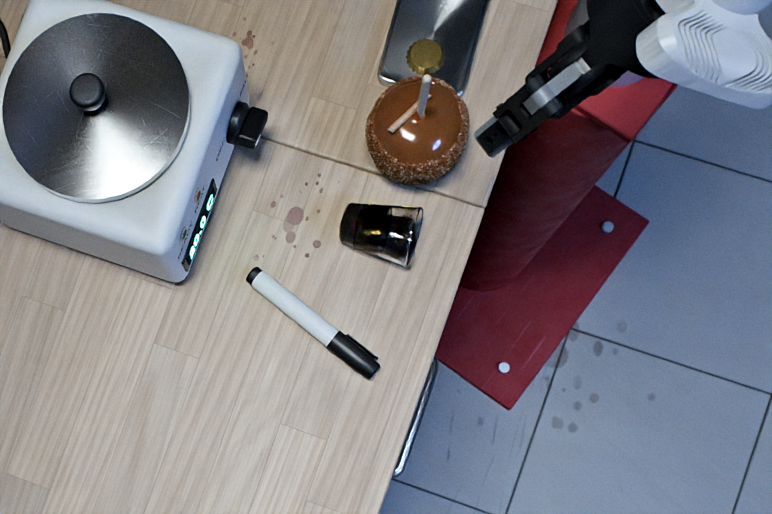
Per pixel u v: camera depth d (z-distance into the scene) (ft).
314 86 2.939
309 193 2.913
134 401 2.917
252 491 2.855
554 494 5.549
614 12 1.865
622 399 5.551
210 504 2.866
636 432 5.527
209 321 2.913
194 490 2.874
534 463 5.575
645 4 1.815
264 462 2.859
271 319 2.893
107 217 2.556
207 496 2.869
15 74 2.570
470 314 5.646
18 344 2.972
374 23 2.935
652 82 3.142
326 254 2.891
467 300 5.654
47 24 2.620
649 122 5.670
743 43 1.740
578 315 5.578
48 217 2.601
